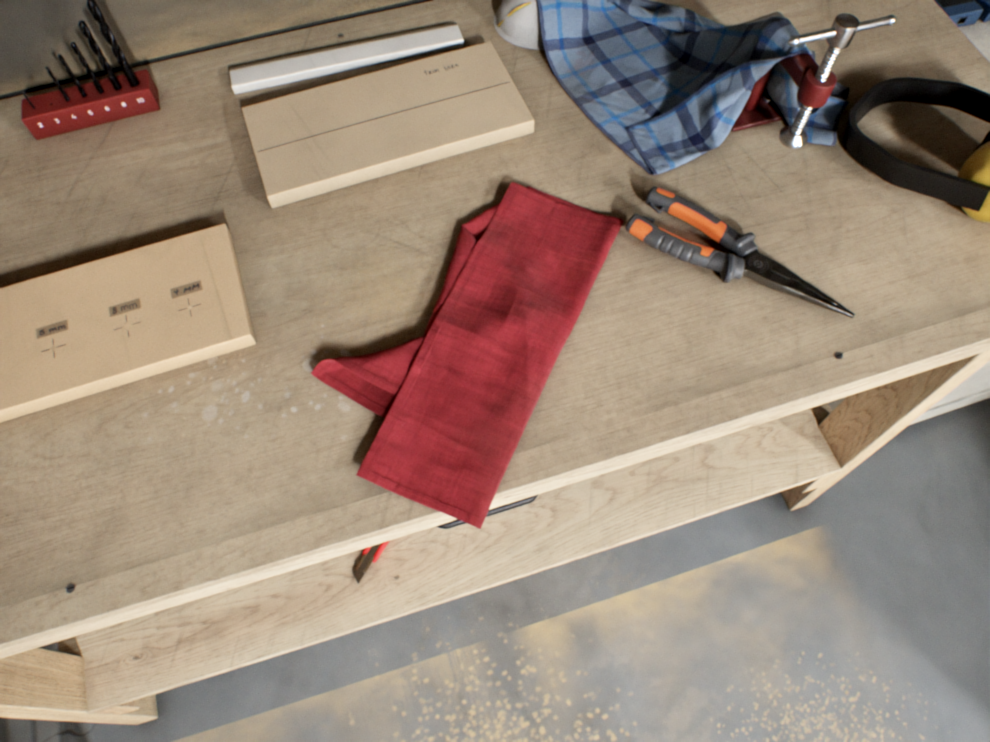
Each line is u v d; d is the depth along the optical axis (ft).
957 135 2.638
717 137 2.553
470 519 1.995
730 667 4.559
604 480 4.215
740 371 2.200
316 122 2.601
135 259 2.334
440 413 2.116
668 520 4.104
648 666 4.568
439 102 2.640
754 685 4.508
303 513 2.012
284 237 2.445
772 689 4.496
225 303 2.254
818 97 2.258
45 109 2.594
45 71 2.752
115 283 2.292
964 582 4.775
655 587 4.788
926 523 4.962
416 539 4.069
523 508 4.144
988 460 5.164
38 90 2.810
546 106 2.712
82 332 2.210
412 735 4.400
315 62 2.783
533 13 2.786
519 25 2.820
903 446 5.221
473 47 2.773
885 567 4.829
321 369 2.189
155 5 2.673
